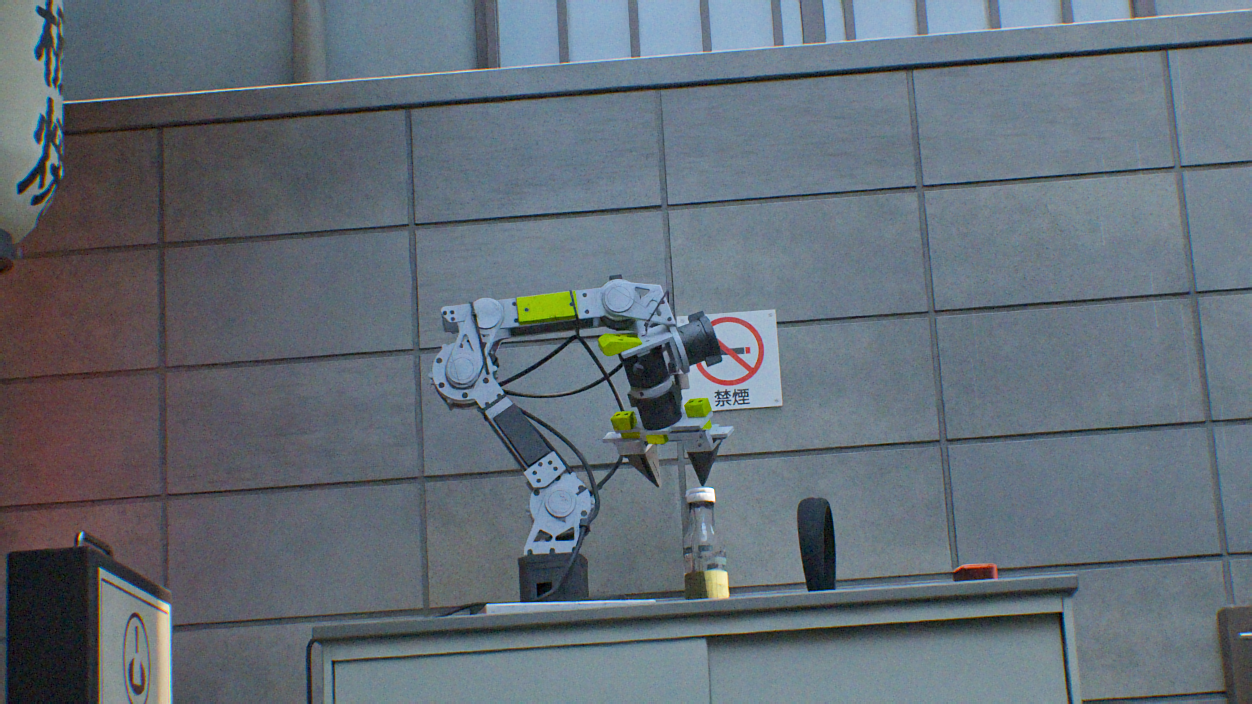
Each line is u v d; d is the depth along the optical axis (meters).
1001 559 3.526
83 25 4.367
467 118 3.745
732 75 3.729
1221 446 3.547
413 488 3.607
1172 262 3.619
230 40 4.342
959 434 3.575
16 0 3.074
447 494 3.602
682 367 3.307
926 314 3.628
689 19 4.274
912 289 3.635
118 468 3.643
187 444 3.645
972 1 4.249
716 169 3.701
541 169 3.717
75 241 3.737
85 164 3.767
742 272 3.658
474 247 3.694
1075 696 3.003
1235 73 3.686
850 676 3.050
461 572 3.571
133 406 3.666
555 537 3.233
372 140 3.747
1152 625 3.489
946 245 3.647
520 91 3.744
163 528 3.620
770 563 3.546
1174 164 3.659
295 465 3.626
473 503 3.596
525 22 4.291
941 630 3.057
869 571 3.534
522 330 3.321
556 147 3.725
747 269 3.658
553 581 3.188
